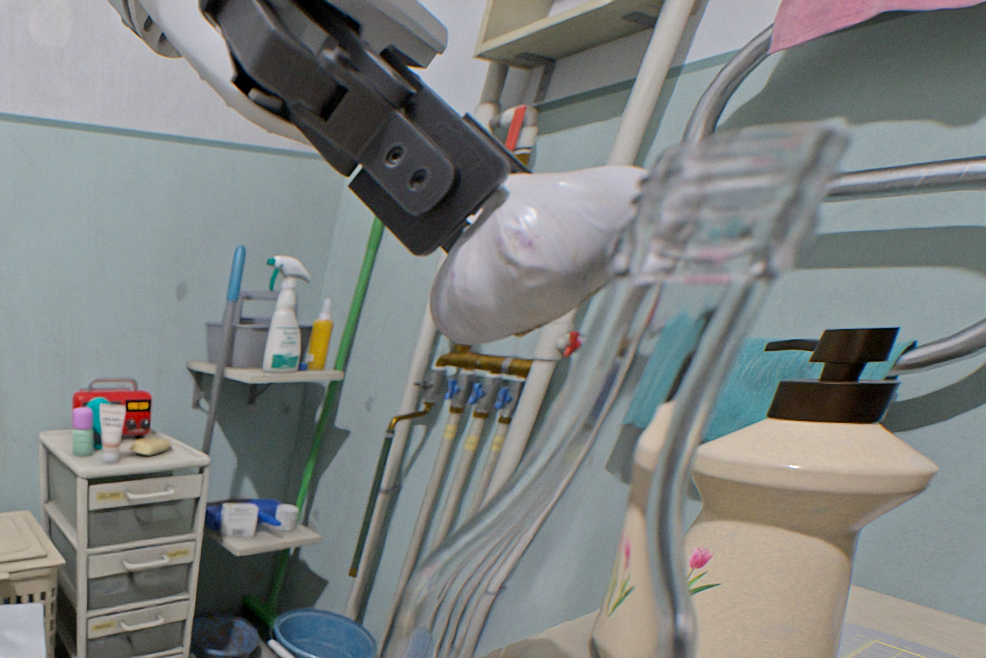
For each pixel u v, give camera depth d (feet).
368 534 4.642
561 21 2.713
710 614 0.820
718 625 0.813
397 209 0.611
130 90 3.794
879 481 0.680
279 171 4.398
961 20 1.998
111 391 4.320
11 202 3.825
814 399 0.728
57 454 4.063
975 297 2.050
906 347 2.092
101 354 4.522
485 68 3.494
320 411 5.264
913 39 2.093
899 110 2.142
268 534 4.806
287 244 4.690
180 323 4.652
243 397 5.194
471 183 0.557
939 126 2.068
